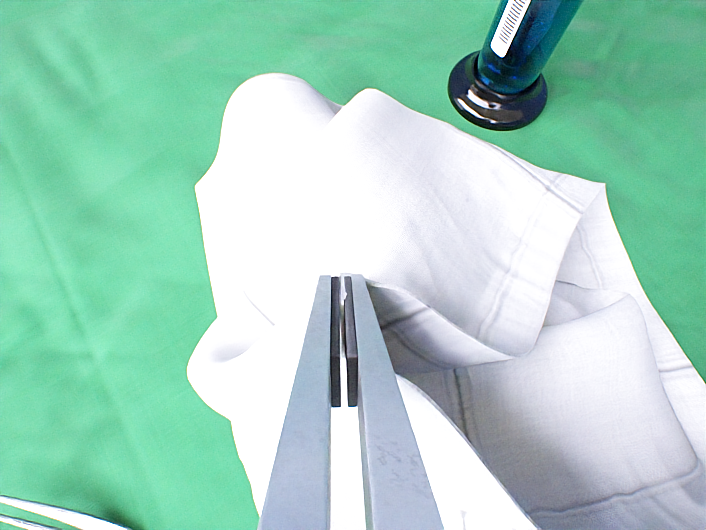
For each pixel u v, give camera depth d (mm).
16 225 179
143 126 199
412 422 101
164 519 140
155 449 148
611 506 122
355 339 72
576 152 197
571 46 222
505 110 194
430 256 128
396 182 131
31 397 154
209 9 229
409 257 124
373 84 210
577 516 118
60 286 169
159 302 167
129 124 200
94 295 168
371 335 72
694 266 176
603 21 229
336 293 88
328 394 58
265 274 136
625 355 137
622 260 174
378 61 216
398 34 223
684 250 179
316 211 121
